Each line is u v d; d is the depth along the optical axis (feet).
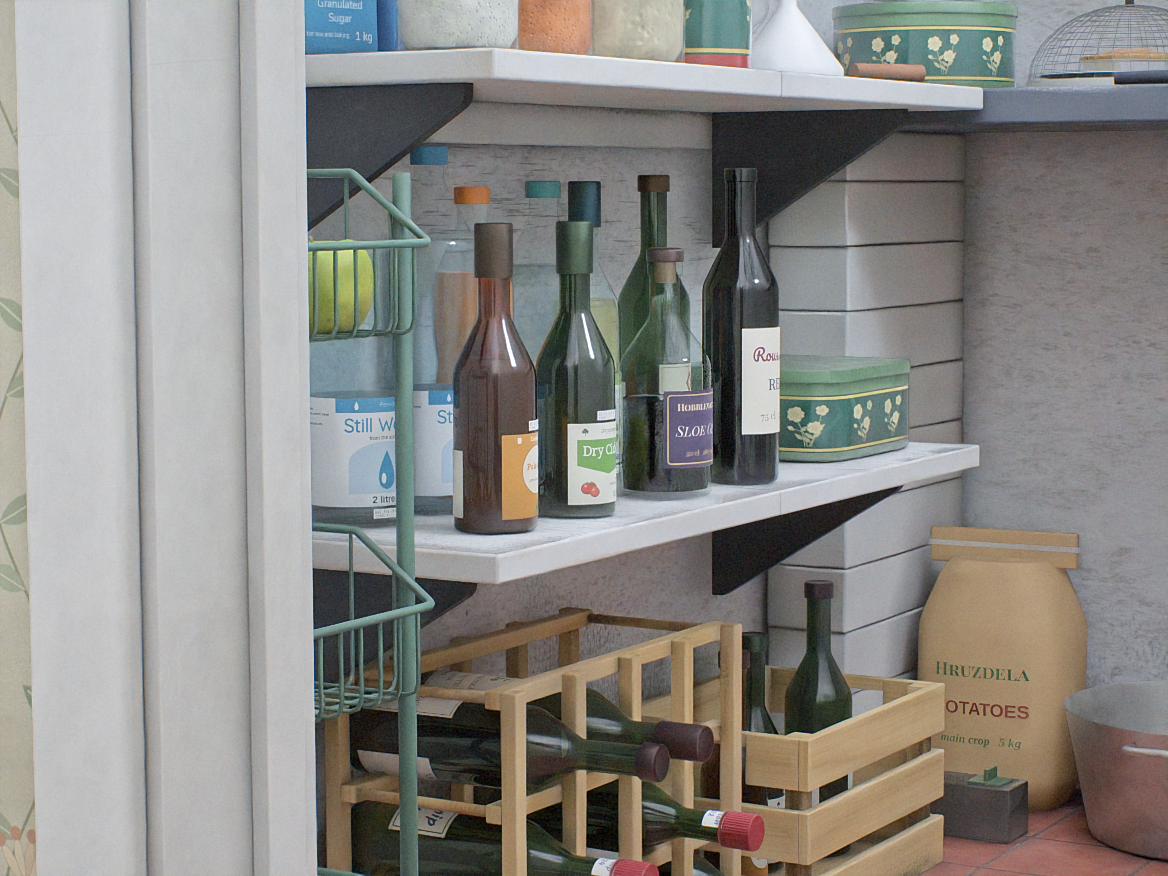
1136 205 10.269
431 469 7.297
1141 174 10.247
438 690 7.207
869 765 9.410
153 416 3.939
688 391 7.639
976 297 10.656
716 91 7.443
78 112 3.897
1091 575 10.498
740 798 8.245
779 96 7.807
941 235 10.440
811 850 8.373
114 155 3.875
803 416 8.661
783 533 9.344
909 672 10.376
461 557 6.611
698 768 9.276
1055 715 9.969
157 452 3.946
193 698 4.047
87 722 3.992
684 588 9.474
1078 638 10.093
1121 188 10.295
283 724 4.185
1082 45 10.328
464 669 7.930
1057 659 9.950
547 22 7.097
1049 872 9.168
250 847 4.188
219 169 4.042
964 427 10.732
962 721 10.063
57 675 4.017
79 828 4.020
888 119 8.993
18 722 4.135
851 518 9.219
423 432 7.287
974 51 9.510
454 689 7.189
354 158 6.812
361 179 6.304
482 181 8.196
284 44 4.105
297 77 4.202
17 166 4.035
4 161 4.049
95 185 3.892
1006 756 9.995
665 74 7.179
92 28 3.869
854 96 8.239
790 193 9.214
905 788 9.005
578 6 7.138
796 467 8.563
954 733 10.085
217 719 4.100
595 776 7.552
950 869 9.217
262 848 4.179
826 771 8.443
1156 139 10.203
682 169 9.316
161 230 3.930
